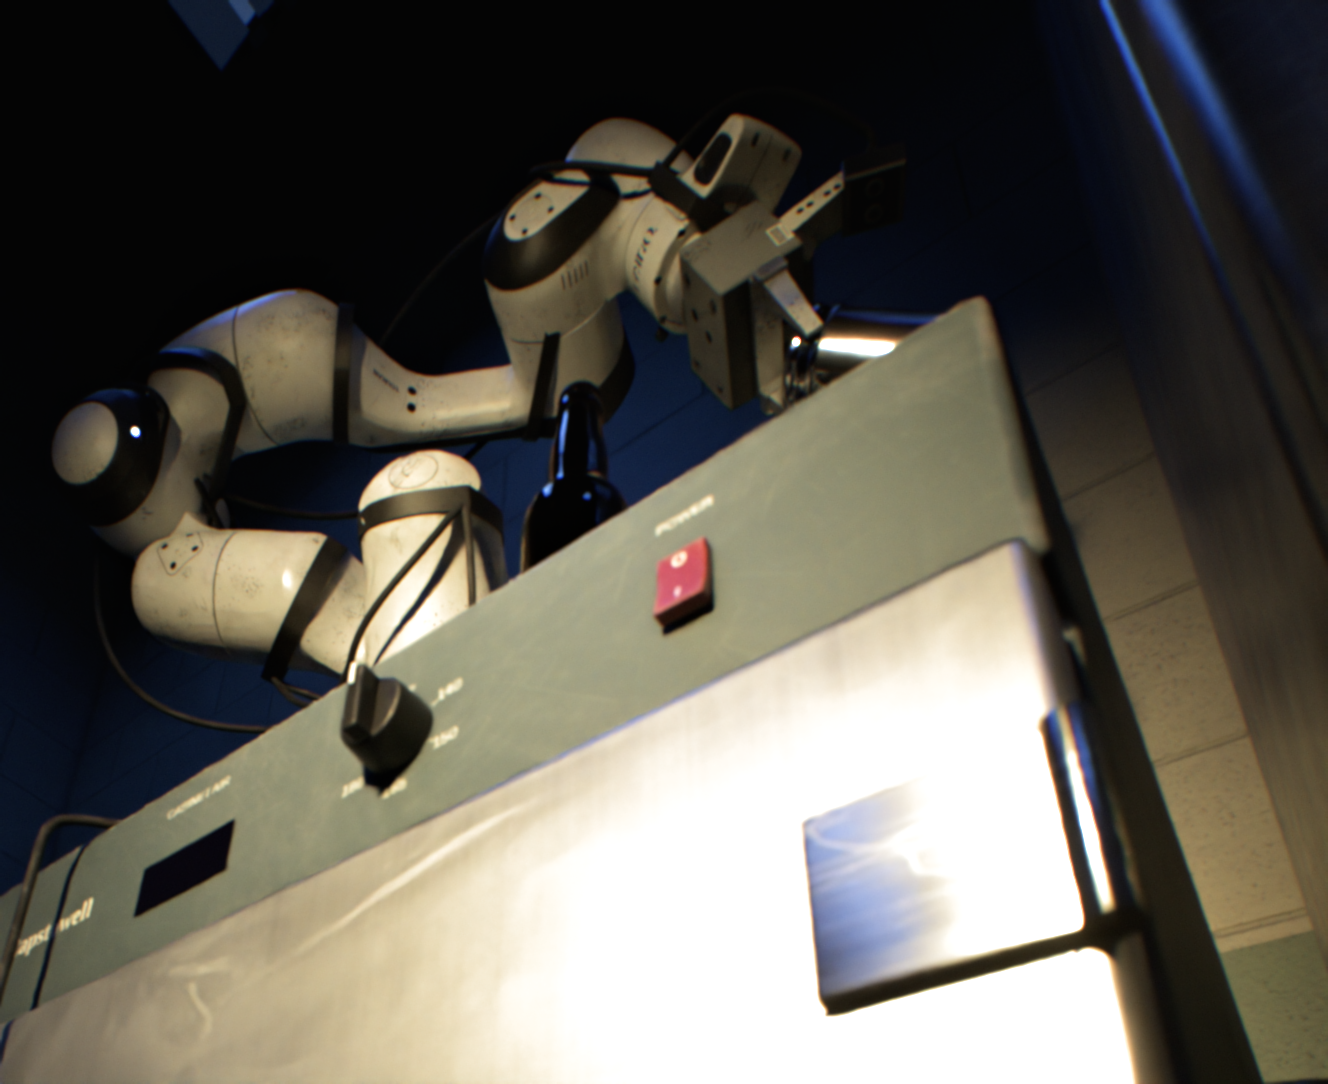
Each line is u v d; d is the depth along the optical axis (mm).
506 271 863
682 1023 314
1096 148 703
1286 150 286
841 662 327
